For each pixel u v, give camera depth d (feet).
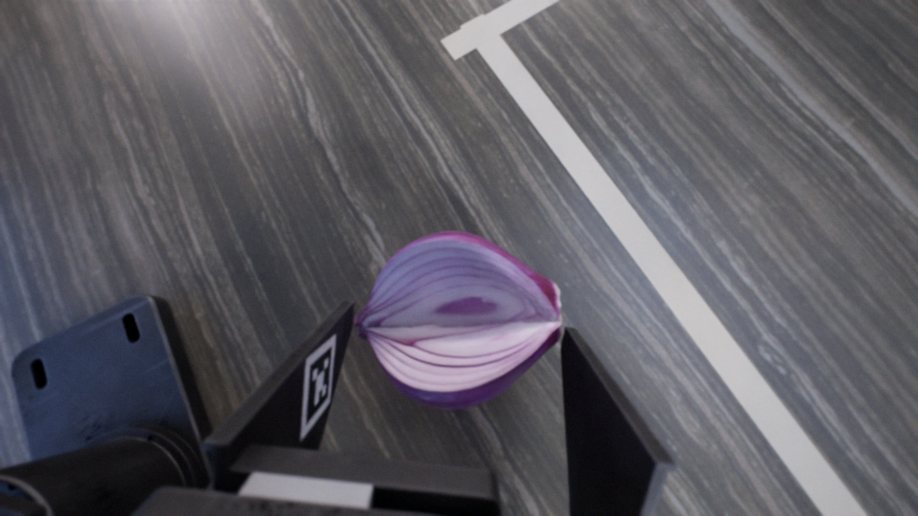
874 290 0.599
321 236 0.648
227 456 0.220
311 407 0.356
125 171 0.687
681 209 0.638
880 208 0.627
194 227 0.659
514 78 0.701
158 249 0.652
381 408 0.585
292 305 0.624
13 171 0.694
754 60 0.694
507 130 0.679
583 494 0.359
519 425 0.573
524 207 0.647
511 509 0.549
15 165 0.697
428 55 0.719
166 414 0.560
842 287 0.602
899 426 0.556
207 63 0.731
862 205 0.629
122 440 0.523
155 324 0.589
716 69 0.693
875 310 0.592
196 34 0.746
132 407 0.564
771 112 0.671
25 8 0.775
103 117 0.713
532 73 0.703
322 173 0.673
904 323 0.587
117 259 0.651
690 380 0.579
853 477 0.543
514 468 0.561
